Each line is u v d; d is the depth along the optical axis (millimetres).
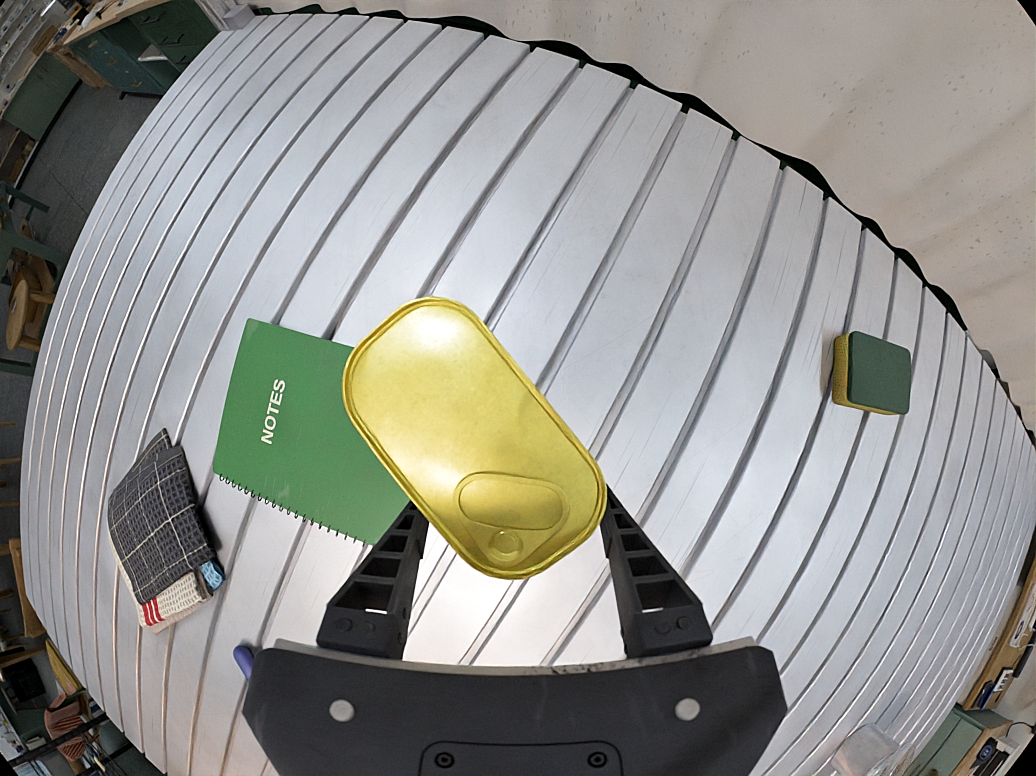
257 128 374
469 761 60
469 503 143
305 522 332
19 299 849
